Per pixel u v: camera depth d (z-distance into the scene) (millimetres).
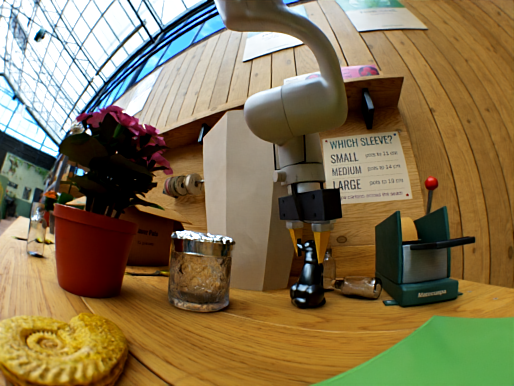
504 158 316
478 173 388
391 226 280
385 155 568
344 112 207
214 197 439
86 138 166
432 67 554
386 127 591
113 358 58
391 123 586
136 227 227
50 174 4767
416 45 615
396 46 671
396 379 51
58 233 146
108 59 3408
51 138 7417
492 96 362
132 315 146
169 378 70
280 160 309
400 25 677
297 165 281
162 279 342
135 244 433
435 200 459
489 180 351
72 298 126
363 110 619
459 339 56
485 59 377
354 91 574
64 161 967
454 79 487
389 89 523
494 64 340
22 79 3981
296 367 96
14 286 73
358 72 560
